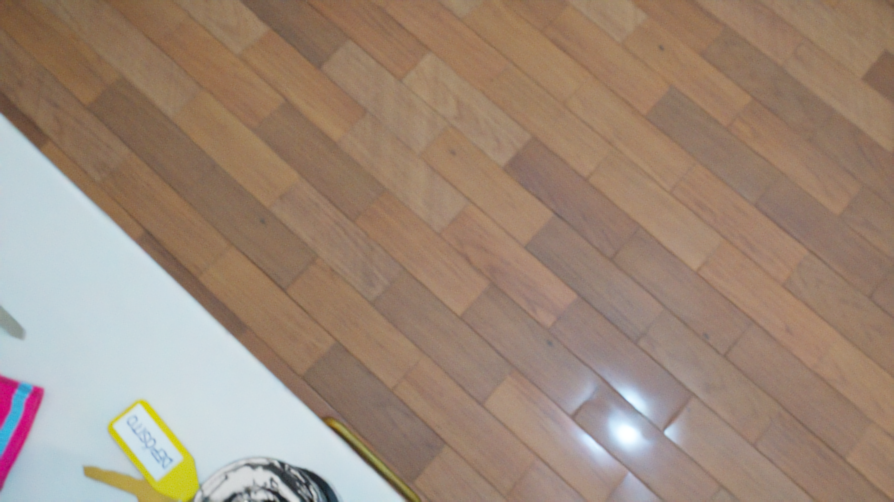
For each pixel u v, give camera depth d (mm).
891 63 1383
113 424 413
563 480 1195
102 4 1371
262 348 1231
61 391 421
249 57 1353
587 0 1398
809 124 1350
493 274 1270
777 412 1228
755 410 1228
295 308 1248
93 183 1290
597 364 1239
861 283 1283
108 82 1335
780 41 1388
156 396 422
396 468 1192
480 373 1230
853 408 1232
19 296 433
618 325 1255
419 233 1284
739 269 1283
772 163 1330
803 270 1286
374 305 1253
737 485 1199
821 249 1295
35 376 423
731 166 1327
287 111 1330
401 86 1347
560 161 1321
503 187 1307
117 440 411
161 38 1358
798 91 1365
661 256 1285
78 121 1316
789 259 1289
